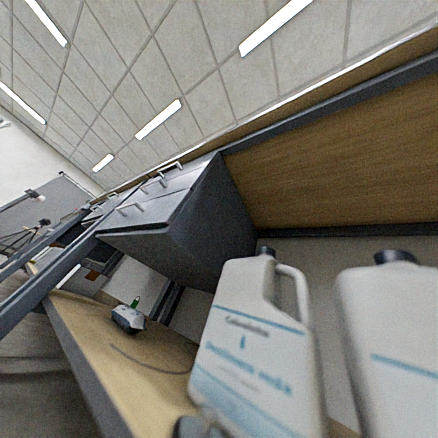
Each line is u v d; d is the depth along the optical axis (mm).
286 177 569
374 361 143
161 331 554
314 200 611
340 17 1146
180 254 365
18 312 377
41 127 3255
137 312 397
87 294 655
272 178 592
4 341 501
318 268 658
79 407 373
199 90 1805
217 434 141
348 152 442
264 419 146
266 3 1197
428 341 134
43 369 448
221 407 168
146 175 828
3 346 477
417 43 274
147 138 2600
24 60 2193
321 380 179
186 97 1909
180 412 164
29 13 1738
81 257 492
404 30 1104
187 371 278
